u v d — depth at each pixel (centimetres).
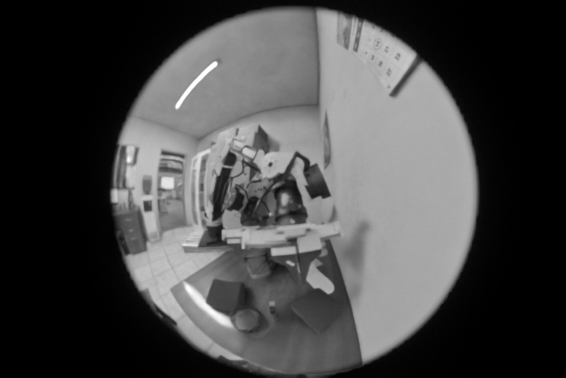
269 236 14.2
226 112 114.3
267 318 9.1
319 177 16.3
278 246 14.1
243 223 25.6
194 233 31.6
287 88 86.4
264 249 41.3
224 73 36.9
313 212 126.7
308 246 13.7
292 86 82.7
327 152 77.1
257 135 96.3
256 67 44.5
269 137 134.2
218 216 34.6
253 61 34.6
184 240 98.2
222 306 7.4
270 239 14.0
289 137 129.0
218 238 32.9
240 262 28.6
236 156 31.7
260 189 33.6
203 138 169.7
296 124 126.6
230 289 13.1
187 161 148.4
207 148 117.4
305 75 62.6
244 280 20.4
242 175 92.9
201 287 10.2
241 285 16.0
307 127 124.1
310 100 109.5
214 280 13.8
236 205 23.8
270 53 28.2
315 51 25.8
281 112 129.9
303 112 124.0
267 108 128.4
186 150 137.1
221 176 29.0
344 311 9.8
